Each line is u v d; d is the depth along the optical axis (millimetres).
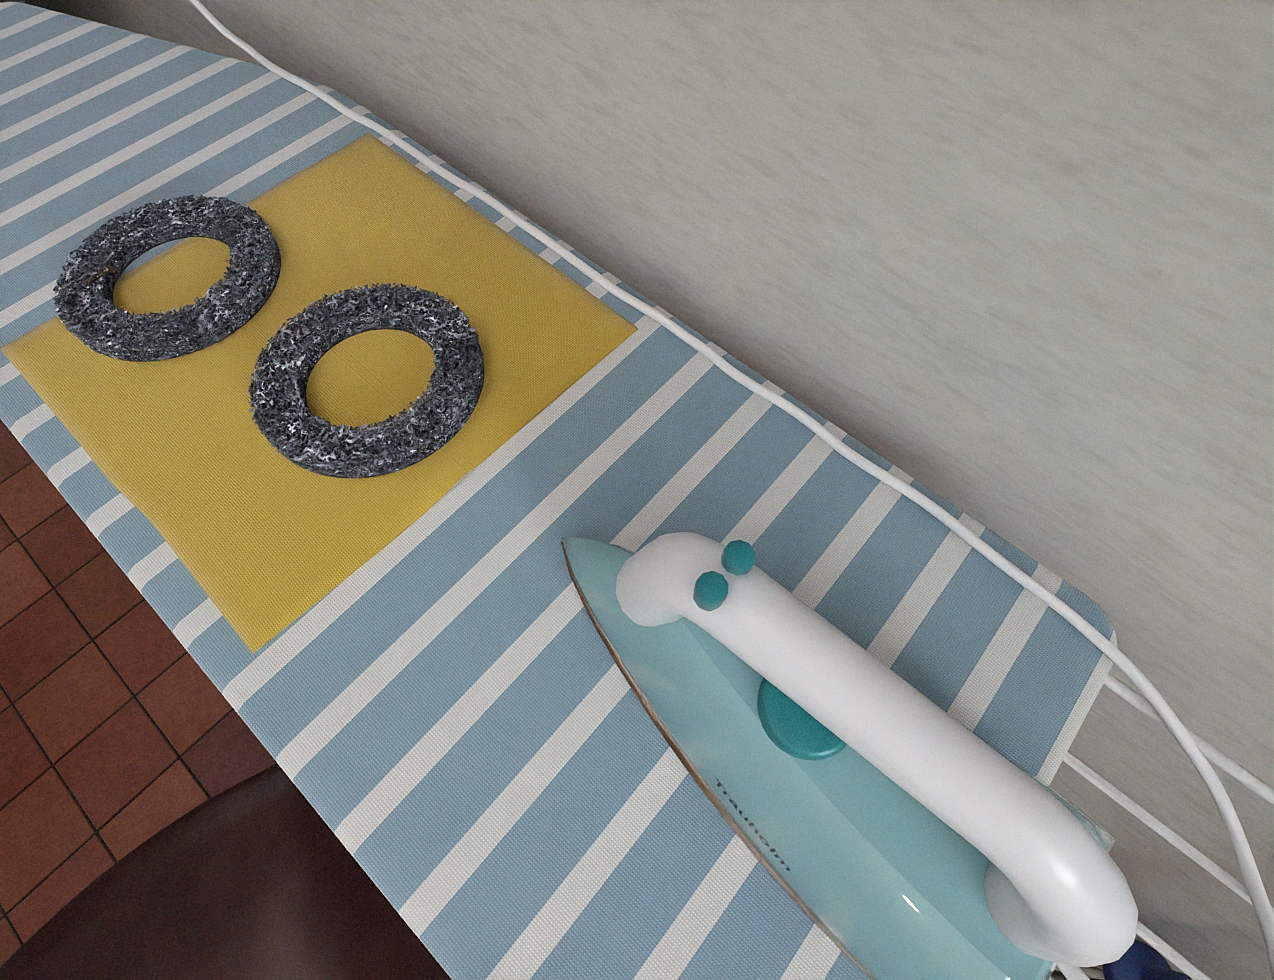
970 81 292
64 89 595
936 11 283
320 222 518
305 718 348
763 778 277
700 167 436
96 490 409
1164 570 401
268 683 357
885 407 471
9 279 489
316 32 668
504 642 368
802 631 229
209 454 421
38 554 1318
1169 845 610
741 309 506
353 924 605
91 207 525
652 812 329
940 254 360
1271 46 223
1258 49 225
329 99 581
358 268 496
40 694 1193
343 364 455
